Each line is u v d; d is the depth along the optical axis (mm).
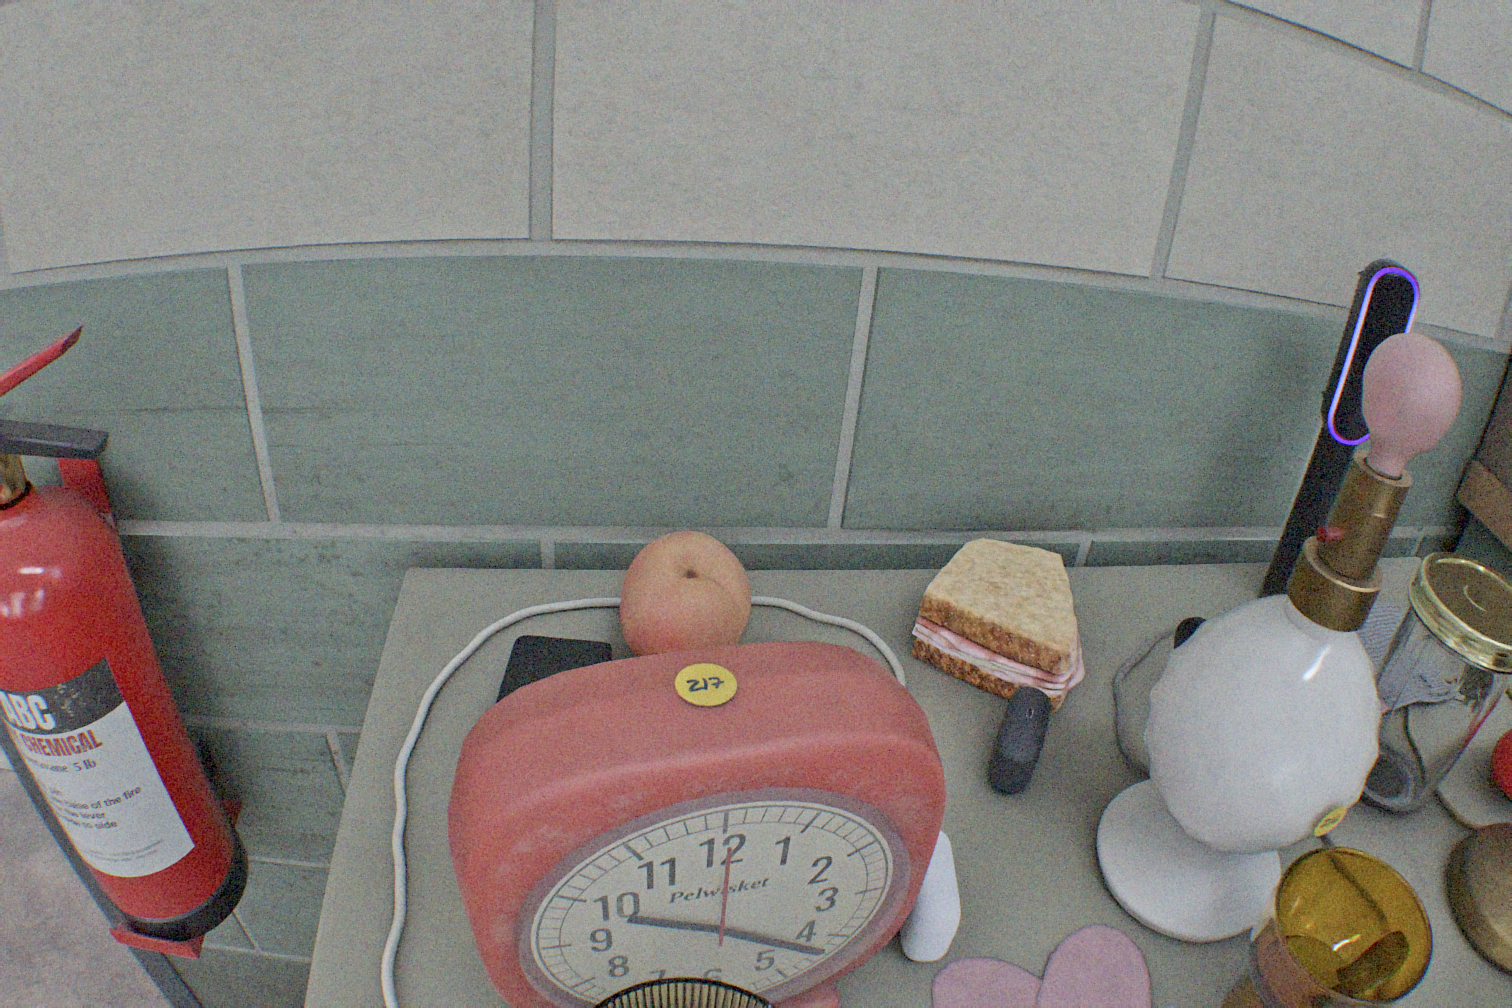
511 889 271
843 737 282
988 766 516
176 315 522
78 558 479
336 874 406
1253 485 707
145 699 547
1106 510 699
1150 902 419
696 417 616
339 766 752
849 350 604
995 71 514
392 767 471
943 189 552
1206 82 525
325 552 633
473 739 288
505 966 294
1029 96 524
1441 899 421
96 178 462
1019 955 408
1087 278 597
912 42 500
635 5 471
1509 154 563
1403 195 579
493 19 463
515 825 259
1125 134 542
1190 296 612
